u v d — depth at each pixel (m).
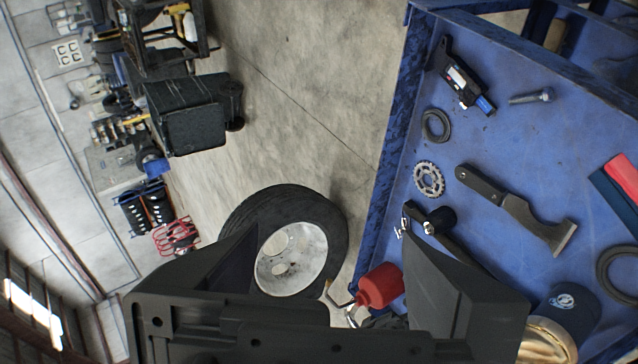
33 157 11.846
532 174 0.438
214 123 3.264
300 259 2.804
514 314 0.103
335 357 0.086
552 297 0.432
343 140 2.298
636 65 0.504
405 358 0.086
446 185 0.579
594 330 0.431
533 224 0.454
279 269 4.866
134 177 12.000
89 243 15.825
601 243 0.387
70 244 15.165
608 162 0.344
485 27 0.386
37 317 13.233
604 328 0.416
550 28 0.593
